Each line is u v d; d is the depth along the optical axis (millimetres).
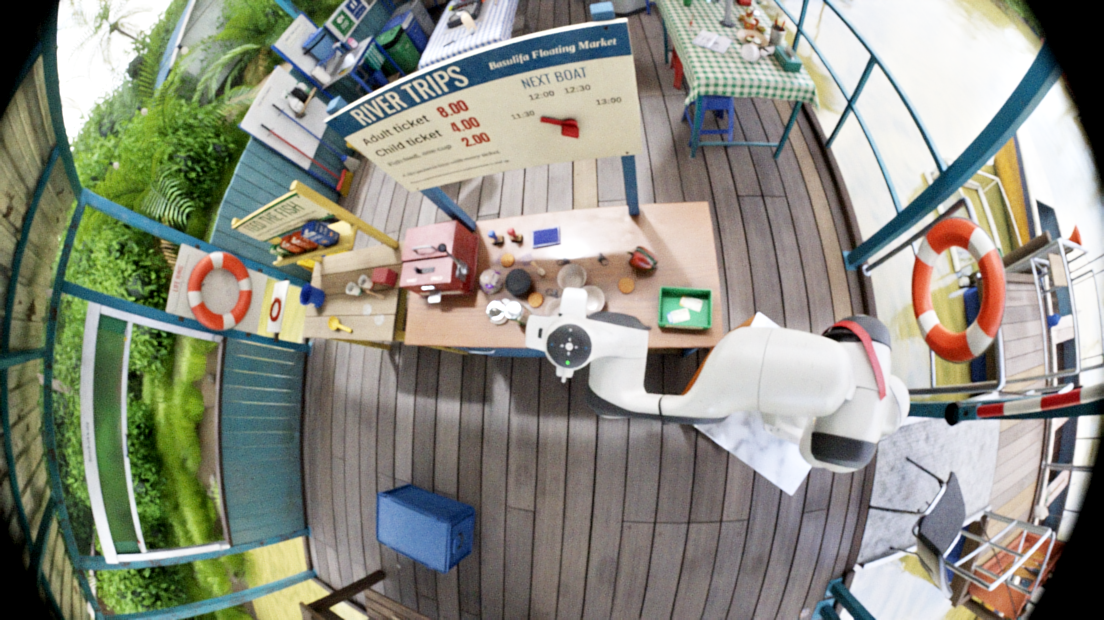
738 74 1220
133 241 3205
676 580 1422
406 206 2665
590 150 789
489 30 1890
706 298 989
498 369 2066
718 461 1545
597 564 1592
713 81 1272
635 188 963
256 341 2133
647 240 1096
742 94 1291
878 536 998
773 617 1115
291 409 2425
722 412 378
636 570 1516
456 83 574
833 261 1530
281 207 1034
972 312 1180
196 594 2636
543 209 2223
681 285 1028
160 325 1273
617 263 1112
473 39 1912
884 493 1076
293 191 948
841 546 1103
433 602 1806
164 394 3720
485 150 805
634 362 515
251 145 1945
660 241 1081
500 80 571
